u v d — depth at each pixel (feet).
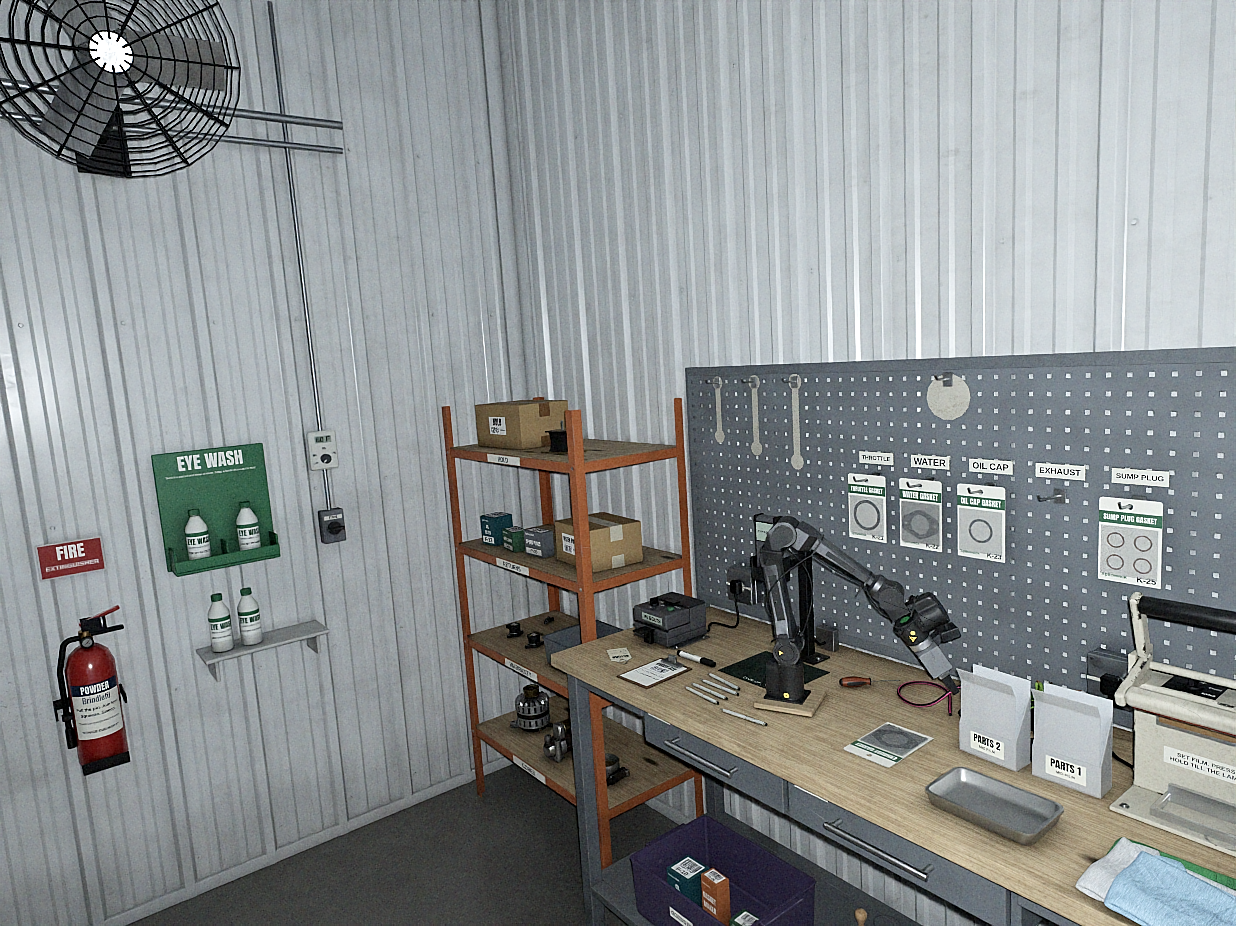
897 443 6.632
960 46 5.978
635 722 10.392
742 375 7.892
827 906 7.462
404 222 10.141
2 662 7.970
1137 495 5.284
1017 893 4.239
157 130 7.513
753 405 7.829
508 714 11.002
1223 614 4.195
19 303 7.852
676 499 9.195
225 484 8.986
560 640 9.541
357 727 10.208
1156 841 4.416
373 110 9.808
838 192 6.963
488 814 10.383
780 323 7.648
